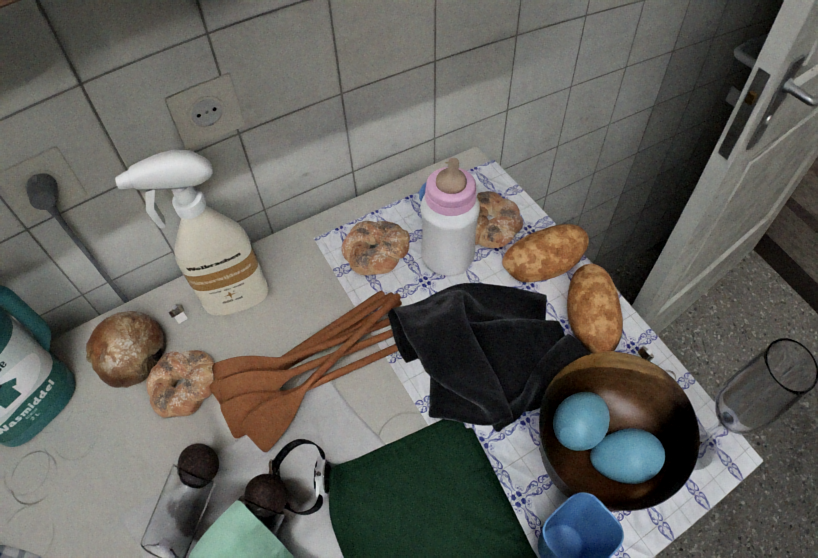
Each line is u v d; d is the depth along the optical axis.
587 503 0.480
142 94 0.570
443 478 0.575
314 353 0.664
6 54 0.452
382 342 0.675
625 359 0.572
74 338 0.683
